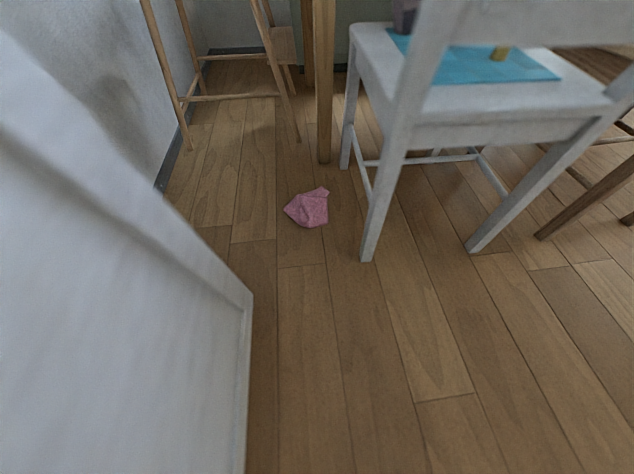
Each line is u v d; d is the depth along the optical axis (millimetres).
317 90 699
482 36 256
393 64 424
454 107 340
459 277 673
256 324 595
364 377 532
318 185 880
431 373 537
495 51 422
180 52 1116
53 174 150
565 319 608
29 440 124
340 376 533
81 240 164
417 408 500
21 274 128
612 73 528
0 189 123
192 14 1307
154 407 216
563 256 715
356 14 1186
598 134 396
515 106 343
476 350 565
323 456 457
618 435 478
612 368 546
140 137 771
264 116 1149
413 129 354
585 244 740
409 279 668
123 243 200
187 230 293
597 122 376
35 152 136
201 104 1209
